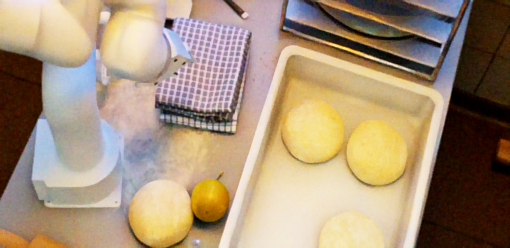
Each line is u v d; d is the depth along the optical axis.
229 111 1.505
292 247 1.477
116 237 1.470
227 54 1.555
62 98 1.261
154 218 1.439
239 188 1.438
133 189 1.509
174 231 1.441
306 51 1.559
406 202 1.503
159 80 1.340
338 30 1.630
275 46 1.649
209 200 1.432
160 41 1.207
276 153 1.551
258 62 1.632
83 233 1.470
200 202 1.435
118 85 1.595
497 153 2.482
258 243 1.476
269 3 1.691
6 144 2.500
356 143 1.524
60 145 1.362
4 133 2.515
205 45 1.561
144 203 1.448
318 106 1.541
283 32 1.664
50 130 1.355
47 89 1.275
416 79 1.634
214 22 1.665
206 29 1.575
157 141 1.551
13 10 1.091
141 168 1.527
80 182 1.427
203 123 1.547
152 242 1.445
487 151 2.573
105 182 1.448
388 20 1.555
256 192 1.514
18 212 1.480
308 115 1.529
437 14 1.637
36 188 1.452
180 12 1.653
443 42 1.542
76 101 1.267
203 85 1.535
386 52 1.657
